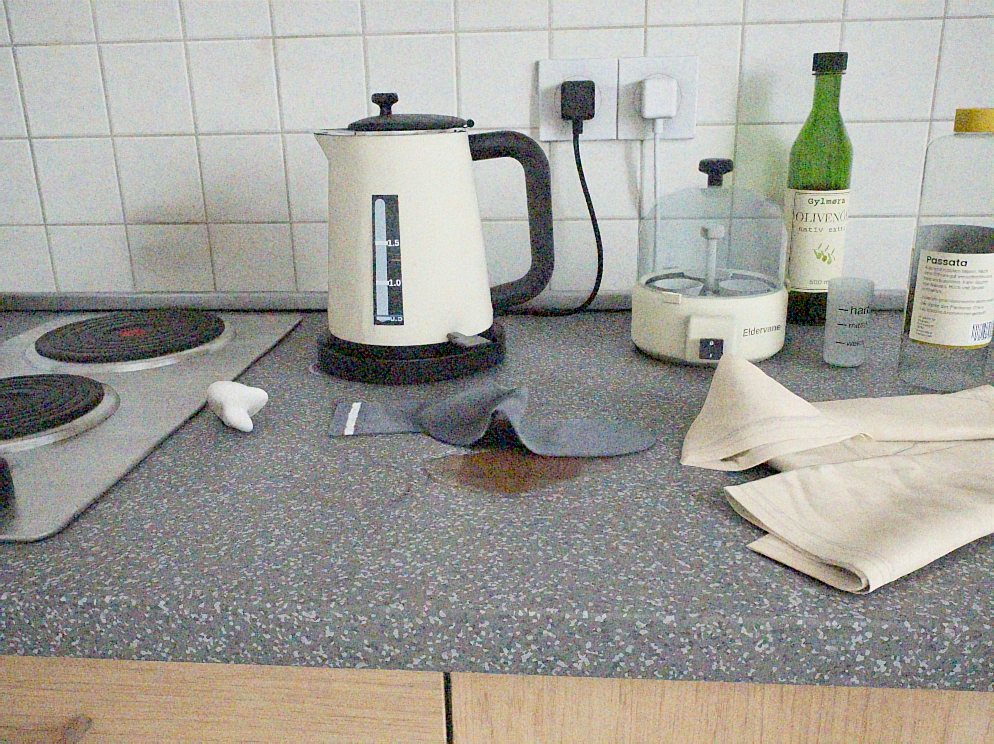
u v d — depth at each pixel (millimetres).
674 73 900
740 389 593
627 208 957
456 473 573
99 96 969
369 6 915
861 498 514
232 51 941
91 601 439
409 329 743
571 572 452
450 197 737
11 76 971
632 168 943
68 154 993
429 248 734
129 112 972
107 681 503
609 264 979
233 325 935
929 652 407
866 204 934
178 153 982
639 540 483
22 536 493
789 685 464
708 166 772
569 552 472
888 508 498
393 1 911
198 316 924
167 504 538
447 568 459
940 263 672
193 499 544
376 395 724
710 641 415
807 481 526
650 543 479
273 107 956
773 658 415
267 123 962
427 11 911
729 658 417
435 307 745
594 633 419
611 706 478
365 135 715
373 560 468
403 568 460
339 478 569
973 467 552
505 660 429
